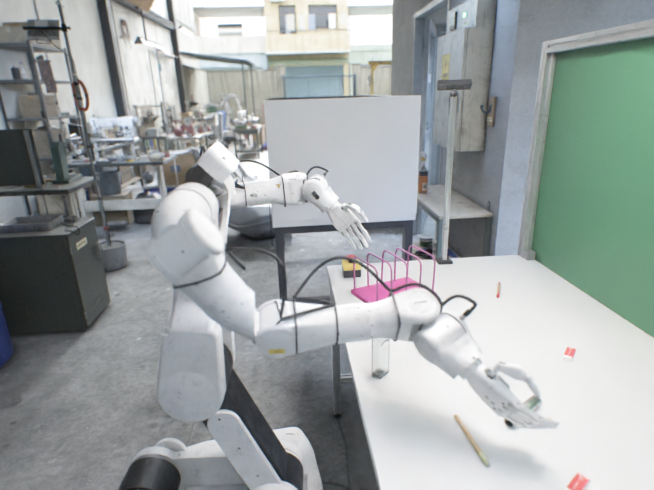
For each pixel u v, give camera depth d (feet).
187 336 3.406
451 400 3.573
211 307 2.798
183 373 3.510
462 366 2.961
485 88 8.842
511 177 8.479
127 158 16.710
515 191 8.573
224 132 49.107
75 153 17.694
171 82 40.634
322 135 8.397
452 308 5.068
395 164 8.712
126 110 28.092
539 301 5.173
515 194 8.592
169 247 2.572
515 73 7.879
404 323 3.090
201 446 4.897
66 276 9.606
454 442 3.149
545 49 5.654
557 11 7.605
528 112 8.111
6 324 9.227
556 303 5.114
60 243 9.368
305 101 8.174
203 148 4.349
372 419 3.391
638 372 3.857
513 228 8.815
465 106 8.926
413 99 8.354
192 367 3.495
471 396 3.613
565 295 5.302
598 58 4.916
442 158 11.896
